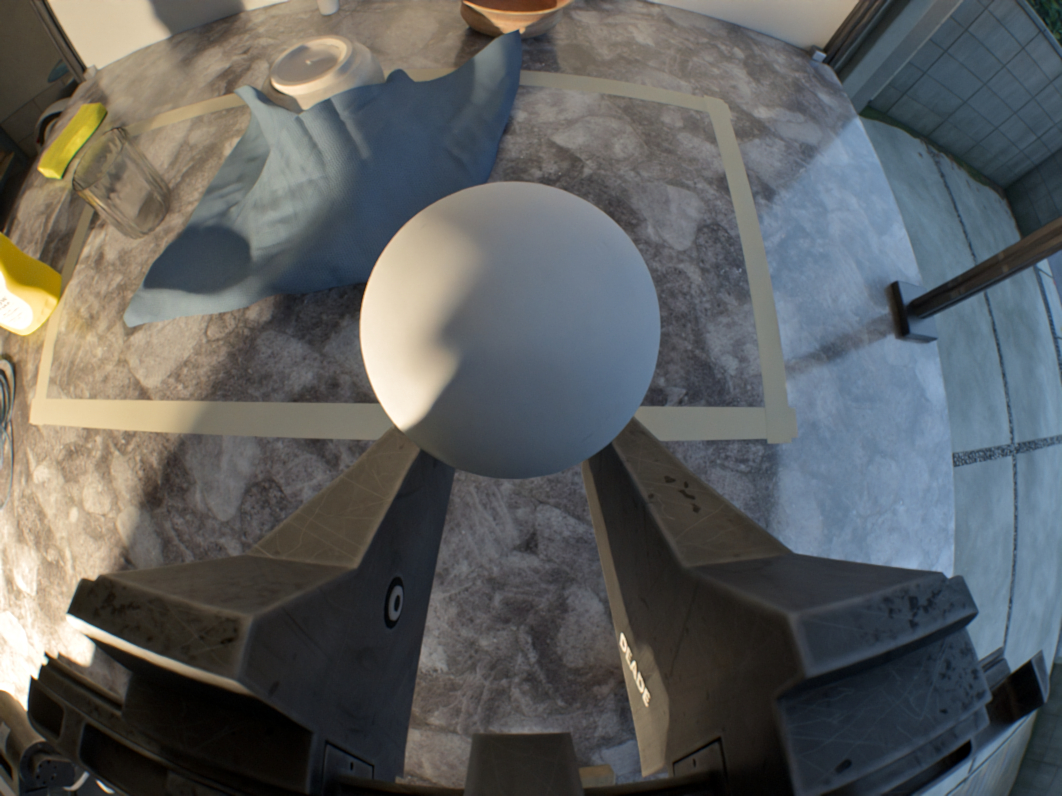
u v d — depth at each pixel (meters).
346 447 0.297
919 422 0.366
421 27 0.385
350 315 0.315
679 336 0.344
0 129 0.659
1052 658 1.233
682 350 0.342
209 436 0.284
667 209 0.367
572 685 0.284
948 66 1.174
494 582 0.293
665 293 0.350
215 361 0.294
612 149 0.373
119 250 0.296
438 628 0.282
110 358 0.279
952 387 1.355
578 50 0.400
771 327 0.357
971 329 1.447
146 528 0.261
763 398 0.344
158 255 0.302
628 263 0.055
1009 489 1.331
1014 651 1.193
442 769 0.259
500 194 0.053
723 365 0.344
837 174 0.416
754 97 0.422
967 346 1.419
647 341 0.057
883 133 1.623
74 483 0.252
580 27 0.410
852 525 0.334
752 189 0.387
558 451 0.057
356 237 0.292
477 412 0.052
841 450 0.346
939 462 0.362
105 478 0.260
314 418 0.298
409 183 0.316
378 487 0.066
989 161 1.686
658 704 0.062
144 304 0.275
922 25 0.687
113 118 0.321
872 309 0.382
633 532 0.071
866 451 0.350
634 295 0.055
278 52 0.360
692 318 0.348
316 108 0.275
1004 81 1.044
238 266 0.302
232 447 0.285
